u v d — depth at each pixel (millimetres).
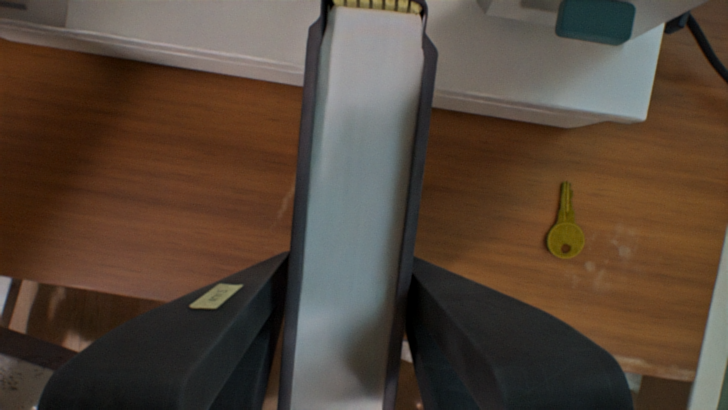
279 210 337
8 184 336
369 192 116
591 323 342
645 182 335
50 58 330
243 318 96
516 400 69
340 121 115
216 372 81
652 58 255
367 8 113
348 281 118
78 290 1094
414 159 113
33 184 336
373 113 115
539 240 338
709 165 334
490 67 256
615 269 339
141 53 291
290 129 333
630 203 336
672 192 335
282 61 256
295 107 332
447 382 112
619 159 334
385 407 117
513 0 222
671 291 340
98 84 331
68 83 331
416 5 112
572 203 333
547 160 334
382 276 118
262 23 254
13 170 335
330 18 114
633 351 344
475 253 339
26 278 341
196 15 254
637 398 468
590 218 337
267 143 334
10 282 952
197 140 334
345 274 118
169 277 341
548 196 336
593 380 71
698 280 340
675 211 336
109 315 1098
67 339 1102
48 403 67
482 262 339
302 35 255
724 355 395
